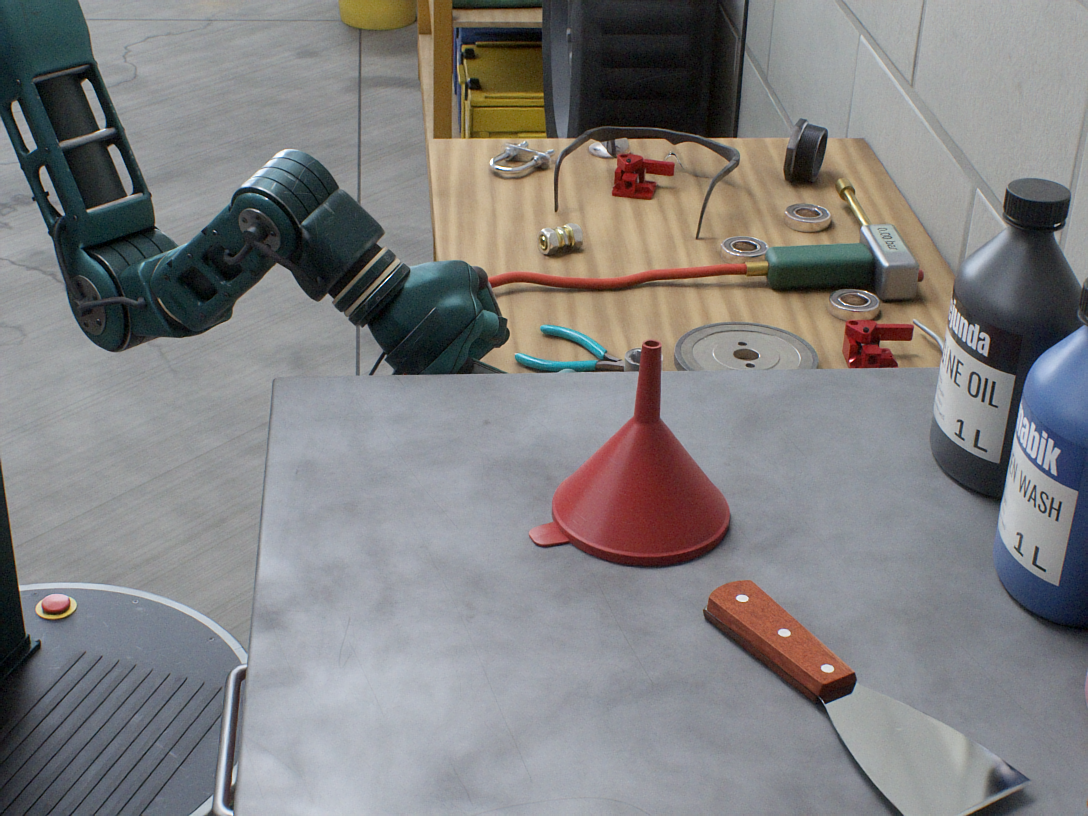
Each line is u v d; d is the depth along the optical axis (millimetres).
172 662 2043
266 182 1287
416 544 1113
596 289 1667
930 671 1018
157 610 2128
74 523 2728
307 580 1075
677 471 1111
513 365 1532
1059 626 1060
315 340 3275
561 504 1135
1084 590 1039
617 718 973
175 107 4294
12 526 2715
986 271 1139
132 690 1995
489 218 1801
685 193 1875
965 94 1694
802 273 1665
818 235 1792
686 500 1110
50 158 1467
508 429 1239
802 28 2336
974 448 1171
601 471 1116
